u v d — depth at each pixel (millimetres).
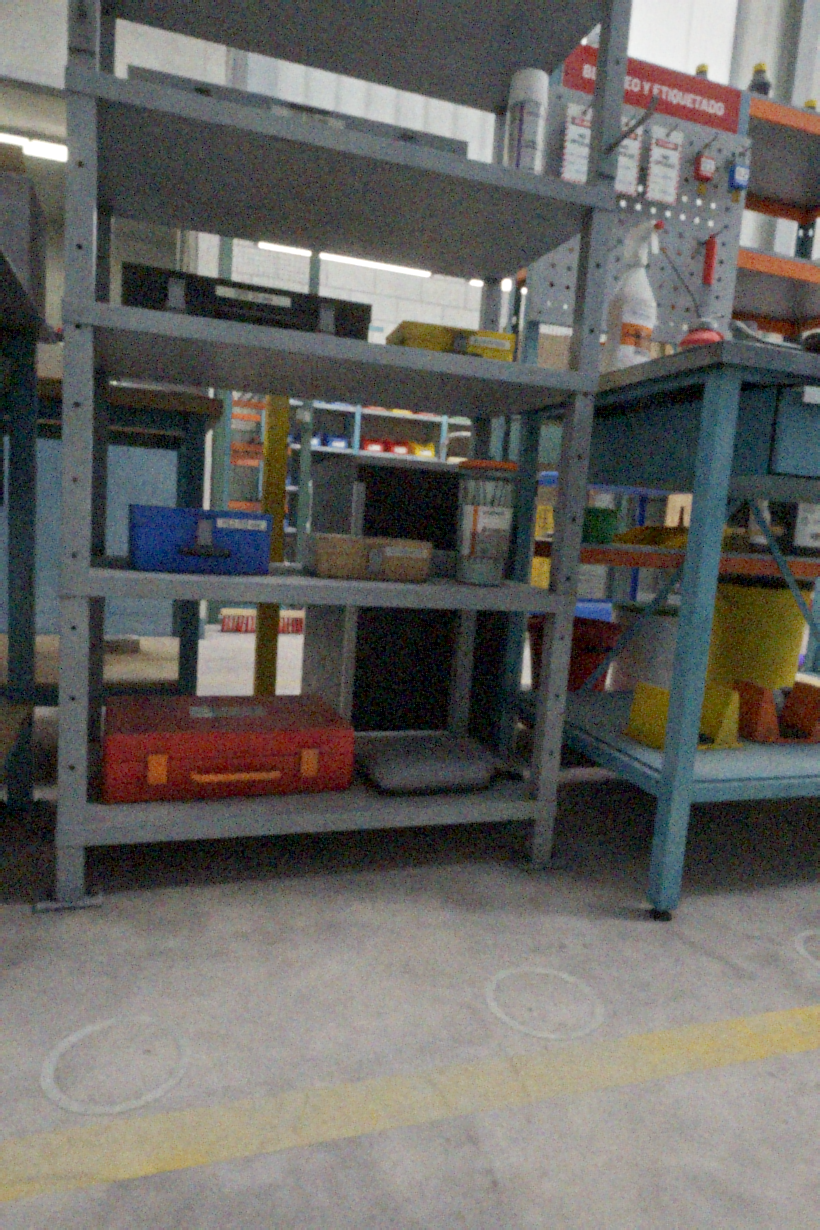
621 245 1682
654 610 2153
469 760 1377
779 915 1252
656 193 1653
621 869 1383
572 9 1263
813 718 1493
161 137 1092
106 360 1284
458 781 1348
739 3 7123
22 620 1400
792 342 2503
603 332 1706
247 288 1161
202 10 1332
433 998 970
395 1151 731
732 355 1073
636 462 1483
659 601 1952
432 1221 661
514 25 1314
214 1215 652
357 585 1204
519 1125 774
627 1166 733
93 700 1520
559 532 1302
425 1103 794
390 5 1285
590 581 5571
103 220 1379
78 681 1089
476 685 1866
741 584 2211
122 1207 653
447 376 1214
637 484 1584
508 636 1724
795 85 7173
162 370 1343
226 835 1183
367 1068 839
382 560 1317
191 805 1222
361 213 1315
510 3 1259
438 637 1818
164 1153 710
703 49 7129
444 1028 914
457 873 1321
